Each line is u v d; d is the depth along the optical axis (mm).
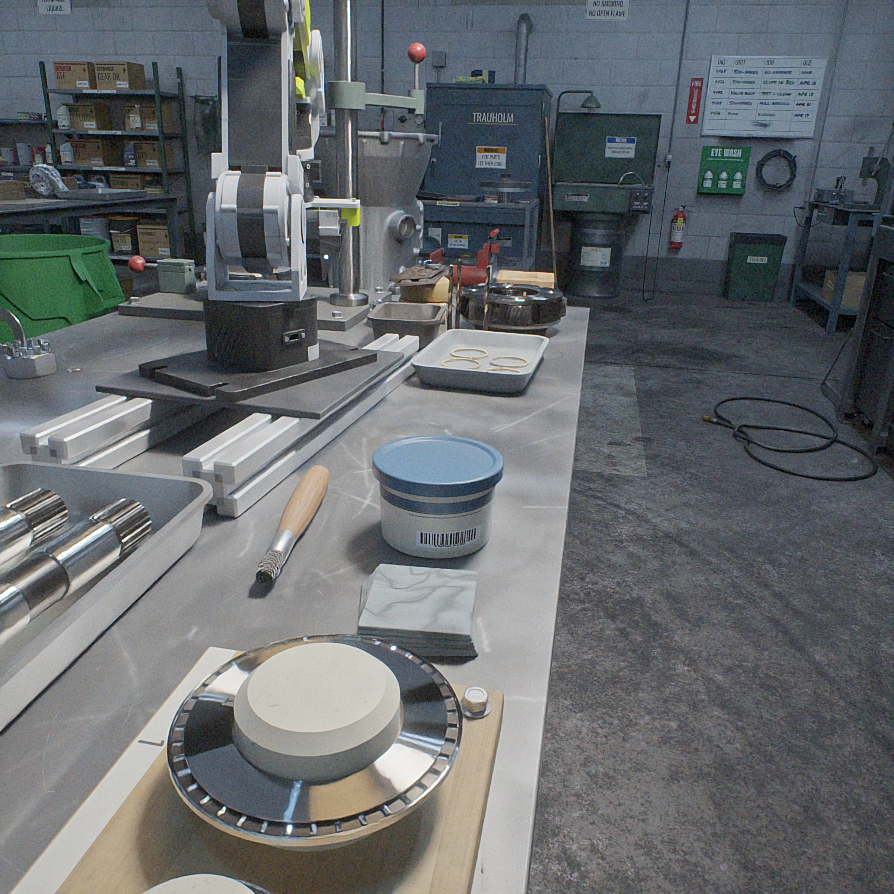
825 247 6658
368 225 2758
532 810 294
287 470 581
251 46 649
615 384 4093
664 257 6950
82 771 305
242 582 441
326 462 614
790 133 6397
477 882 264
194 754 257
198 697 284
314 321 687
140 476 493
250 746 253
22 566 381
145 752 291
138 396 628
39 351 807
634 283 7078
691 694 1731
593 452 3137
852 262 6658
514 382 794
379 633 380
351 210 925
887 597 2147
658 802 1437
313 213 917
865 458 3166
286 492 559
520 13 6494
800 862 1322
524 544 494
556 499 561
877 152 6333
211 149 7331
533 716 343
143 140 7519
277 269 1182
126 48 7242
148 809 266
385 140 2573
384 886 241
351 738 251
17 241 3076
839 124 6317
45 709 338
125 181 7336
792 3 6092
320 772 248
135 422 607
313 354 695
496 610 422
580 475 2907
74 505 507
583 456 3092
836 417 3661
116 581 378
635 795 1451
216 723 271
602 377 4216
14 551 436
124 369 850
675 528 2512
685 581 2197
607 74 6525
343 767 250
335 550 480
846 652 1898
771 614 2049
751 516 2614
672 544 2406
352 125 1071
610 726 1626
